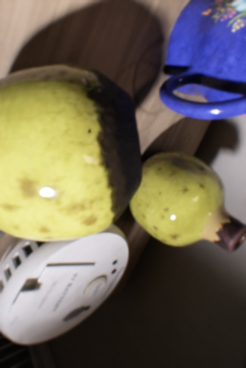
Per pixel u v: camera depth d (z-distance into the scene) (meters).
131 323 0.367
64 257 0.185
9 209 0.091
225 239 0.185
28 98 0.089
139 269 0.374
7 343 0.576
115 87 0.109
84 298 0.230
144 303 0.356
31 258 0.175
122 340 0.374
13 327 0.185
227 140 0.306
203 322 0.290
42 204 0.088
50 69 0.100
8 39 0.135
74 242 0.184
